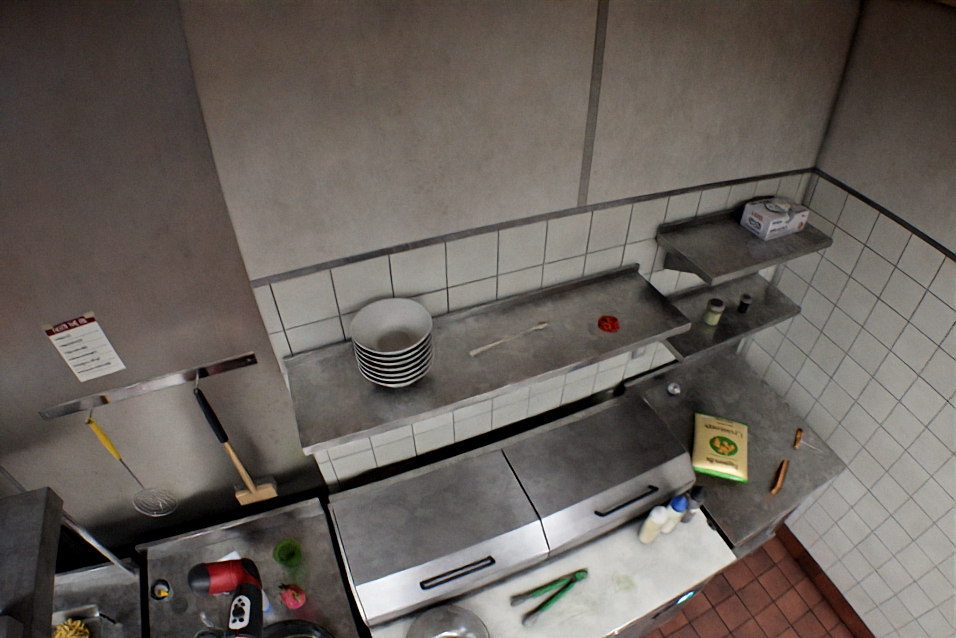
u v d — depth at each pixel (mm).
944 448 1447
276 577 1480
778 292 1933
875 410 1744
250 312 1204
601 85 1205
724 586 2239
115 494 1372
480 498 1539
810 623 2020
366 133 1057
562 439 1713
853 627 1923
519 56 1078
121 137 834
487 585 1477
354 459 1728
